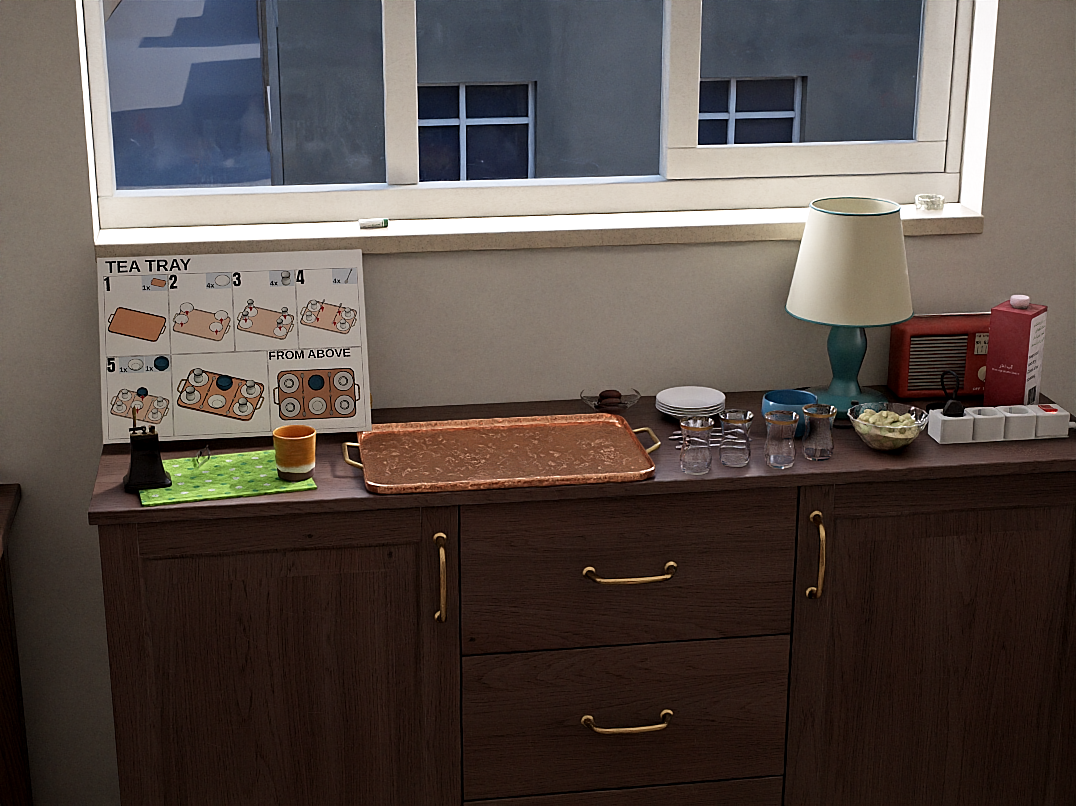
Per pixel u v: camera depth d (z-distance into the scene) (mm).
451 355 2975
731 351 3053
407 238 2881
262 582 2608
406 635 2676
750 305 3032
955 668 2843
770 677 2792
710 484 2660
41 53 2721
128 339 2780
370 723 2708
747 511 2697
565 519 2653
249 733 2680
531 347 2993
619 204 3044
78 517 2959
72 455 2925
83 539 2972
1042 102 3002
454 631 2681
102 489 2605
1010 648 2848
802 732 2833
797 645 2782
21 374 2869
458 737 2738
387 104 2960
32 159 2767
